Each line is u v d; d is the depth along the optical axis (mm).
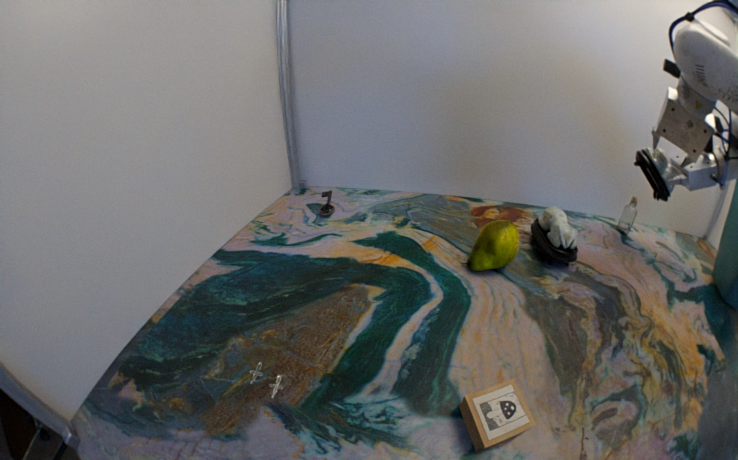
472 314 275
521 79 400
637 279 275
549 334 232
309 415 178
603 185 450
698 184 164
